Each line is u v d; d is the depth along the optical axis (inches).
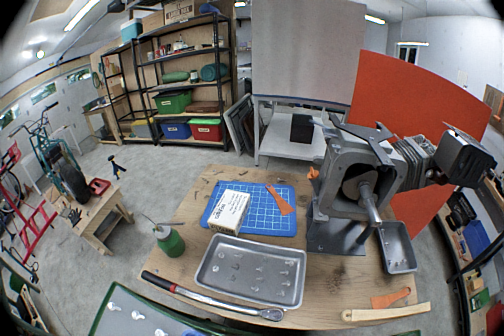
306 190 24.17
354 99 28.44
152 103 101.46
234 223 17.54
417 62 72.83
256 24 43.47
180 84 75.56
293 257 15.73
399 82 20.90
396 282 12.06
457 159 5.56
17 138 38.96
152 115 86.01
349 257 15.59
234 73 81.85
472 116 12.39
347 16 34.74
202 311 32.86
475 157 4.68
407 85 20.11
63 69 73.82
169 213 58.32
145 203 61.52
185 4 47.81
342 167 11.64
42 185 64.17
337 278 13.90
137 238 48.25
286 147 78.08
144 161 86.43
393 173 11.32
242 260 15.67
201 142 91.87
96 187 42.73
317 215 15.24
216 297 12.82
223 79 76.87
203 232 18.61
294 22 40.63
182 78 80.36
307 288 13.45
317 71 49.34
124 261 40.48
